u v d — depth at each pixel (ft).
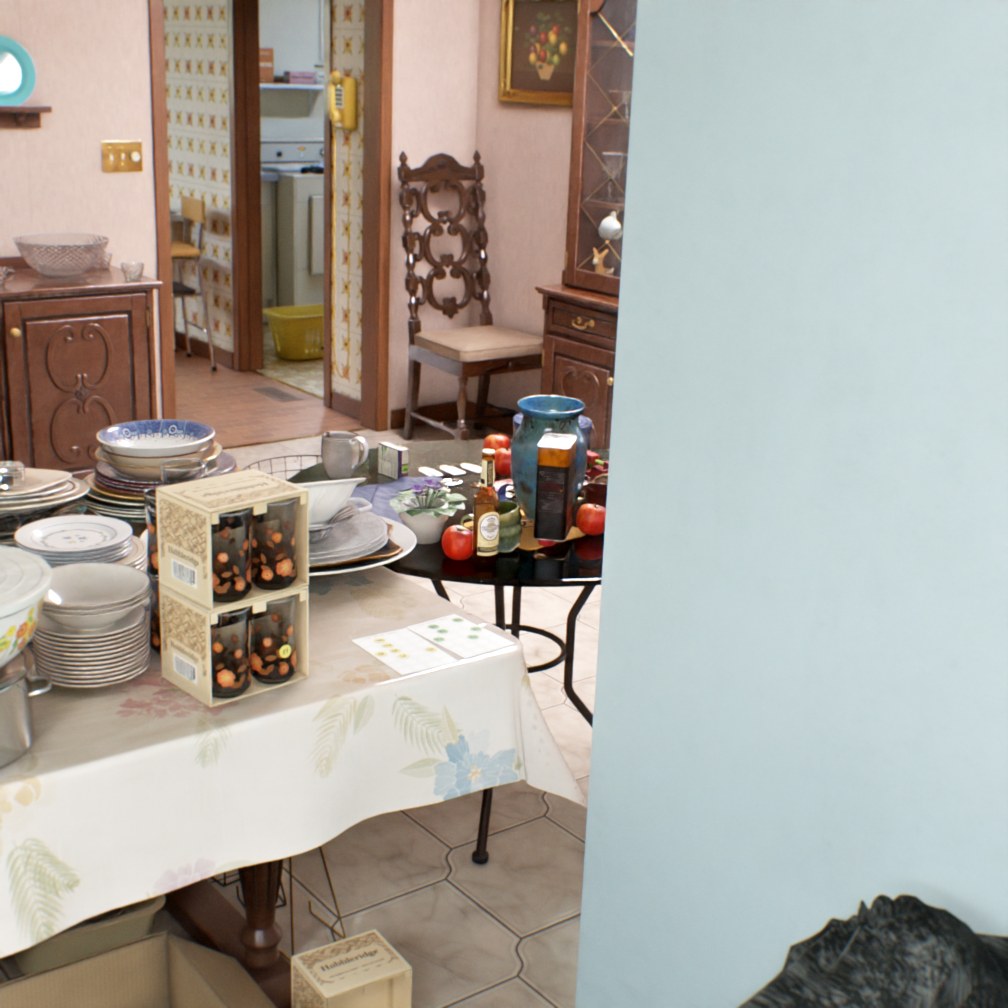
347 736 6.759
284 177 28.342
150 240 18.459
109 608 6.521
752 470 6.230
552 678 13.084
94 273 17.354
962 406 5.333
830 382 5.813
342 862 9.988
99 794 6.041
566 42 19.149
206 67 24.245
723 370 6.277
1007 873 5.490
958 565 5.454
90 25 17.294
